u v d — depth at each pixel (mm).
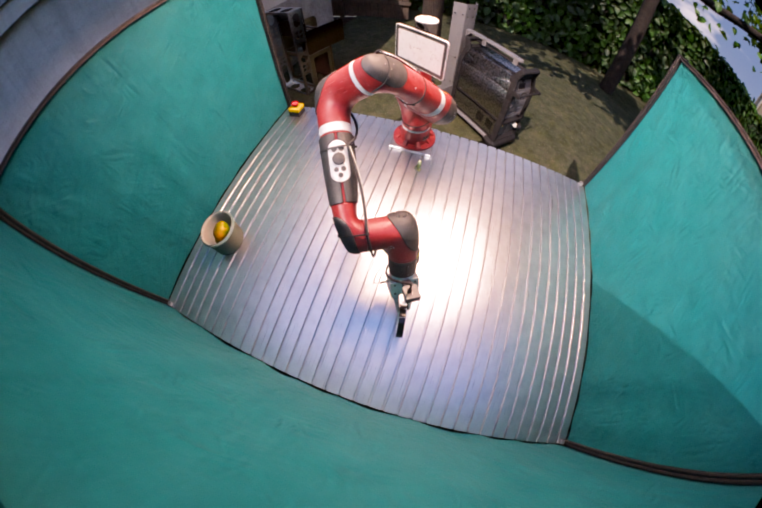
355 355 848
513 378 788
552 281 920
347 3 3422
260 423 349
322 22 2961
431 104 680
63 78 209
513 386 777
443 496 257
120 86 424
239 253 1005
